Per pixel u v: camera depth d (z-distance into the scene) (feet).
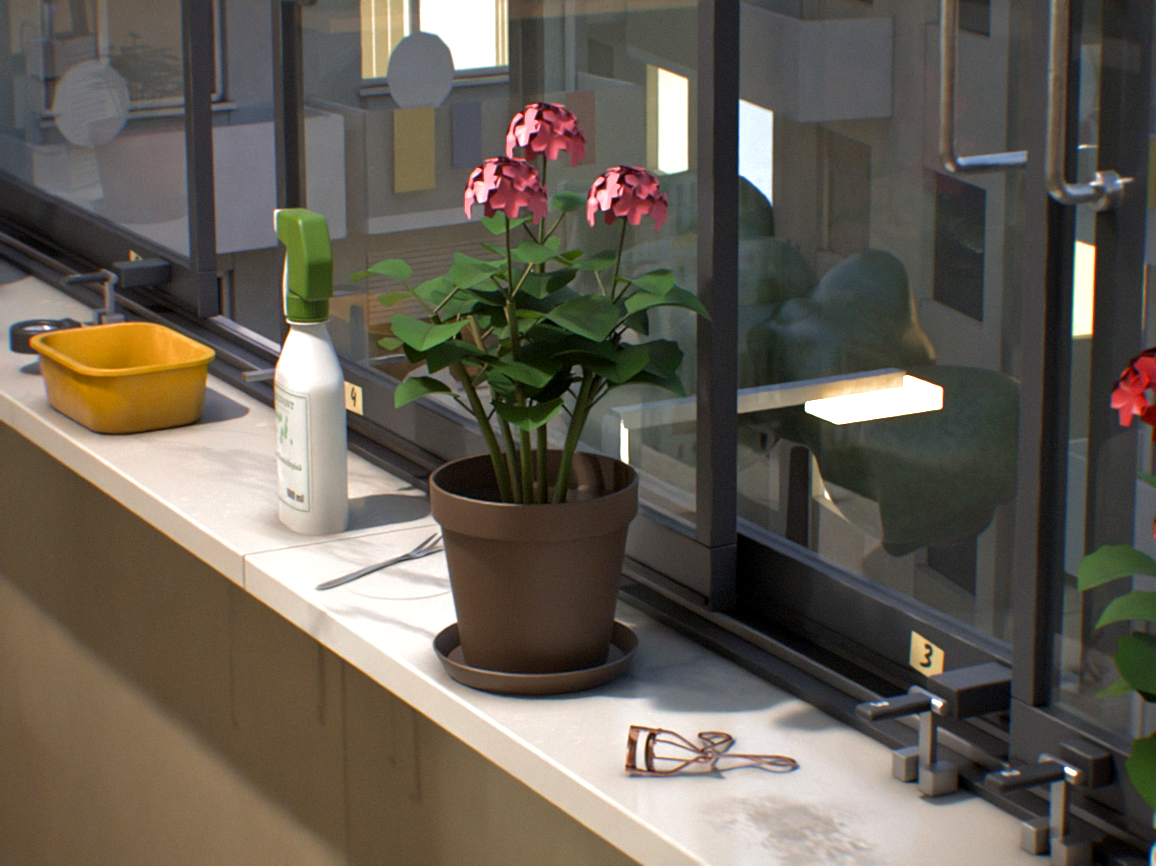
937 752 6.334
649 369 6.741
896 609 6.643
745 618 7.198
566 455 6.821
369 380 8.689
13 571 11.456
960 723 6.500
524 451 6.738
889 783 6.241
